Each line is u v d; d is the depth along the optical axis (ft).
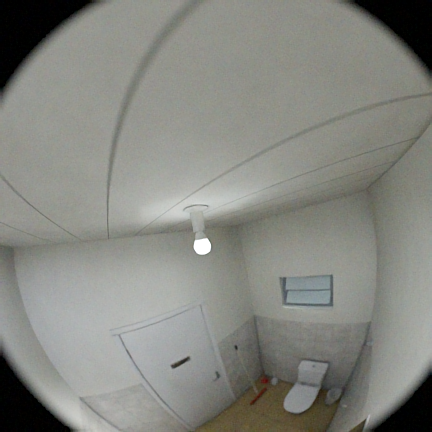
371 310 2.314
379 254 2.206
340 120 0.404
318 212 3.794
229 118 0.424
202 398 2.686
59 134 0.201
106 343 1.882
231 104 0.358
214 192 1.252
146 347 2.528
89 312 1.918
